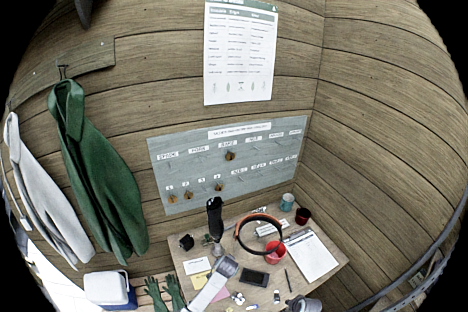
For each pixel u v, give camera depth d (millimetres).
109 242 630
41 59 268
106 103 500
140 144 632
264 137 859
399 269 485
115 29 390
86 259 596
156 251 971
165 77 556
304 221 1005
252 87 712
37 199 383
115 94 502
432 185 380
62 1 131
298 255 854
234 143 800
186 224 956
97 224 507
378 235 637
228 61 615
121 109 537
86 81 426
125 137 591
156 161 679
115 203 574
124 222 614
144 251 730
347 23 566
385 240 596
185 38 513
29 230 449
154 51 493
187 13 467
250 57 640
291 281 731
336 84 750
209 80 624
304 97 865
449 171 293
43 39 223
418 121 419
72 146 387
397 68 442
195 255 847
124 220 612
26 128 333
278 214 1113
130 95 529
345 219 835
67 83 348
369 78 579
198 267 787
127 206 672
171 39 496
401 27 336
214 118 720
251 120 800
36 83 287
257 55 647
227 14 515
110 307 681
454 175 264
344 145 790
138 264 969
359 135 700
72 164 406
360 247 740
